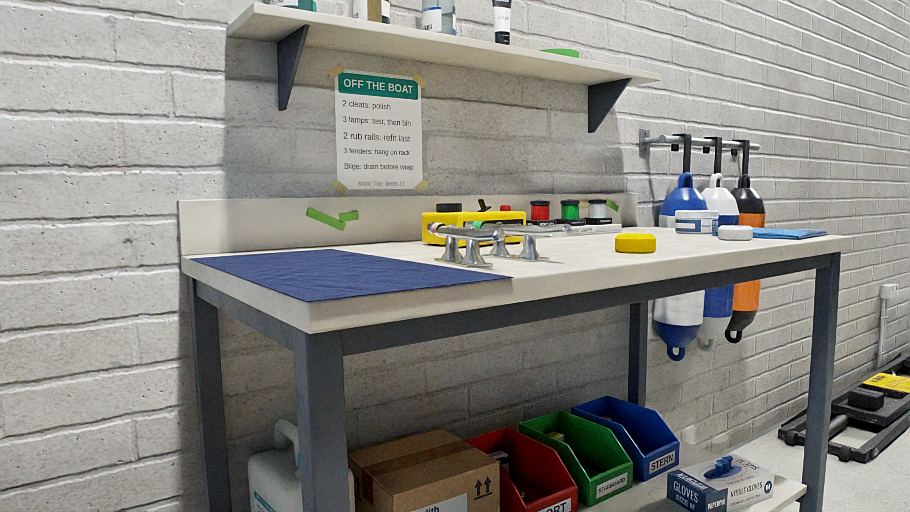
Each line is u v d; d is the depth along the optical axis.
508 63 1.352
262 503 1.043
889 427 2.319
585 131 1.653
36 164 0.924
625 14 1.716
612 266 0.818
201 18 1.052
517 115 1.504
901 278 3.290
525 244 0.891
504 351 1.540
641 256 0.928
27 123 0.912
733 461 1.384
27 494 0.947
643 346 1.771
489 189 1.470
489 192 1.471
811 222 2.530
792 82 2.341
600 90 1.607
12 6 0.885
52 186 0.940
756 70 2.169
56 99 0.932
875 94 2.871
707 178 2.025
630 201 1.760
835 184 2.651
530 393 1.607
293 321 0.598
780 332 2.435
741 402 2.289
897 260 3.226
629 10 1.726
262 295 0.676
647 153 1.822
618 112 1.729
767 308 2.351
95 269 0.986
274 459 1.076
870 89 2.828
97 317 0.993
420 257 0.962
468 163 1.426
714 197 1.856
